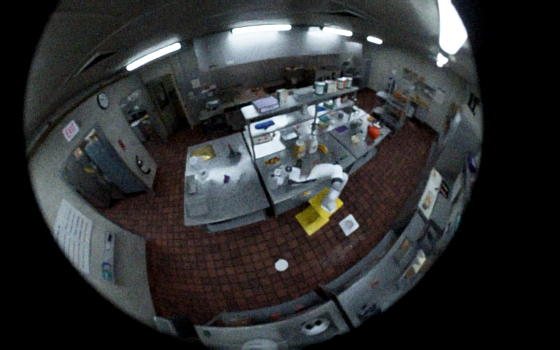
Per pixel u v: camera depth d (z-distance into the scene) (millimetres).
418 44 771
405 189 1358
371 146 1697
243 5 787
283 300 625
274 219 1892
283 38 2690
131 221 1669
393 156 2157
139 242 1131
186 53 3261
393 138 2600
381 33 1428
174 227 1782
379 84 4629
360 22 1102
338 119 2389
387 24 700
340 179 881
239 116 3866
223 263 1275
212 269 1164
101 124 1358
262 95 3906
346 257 973
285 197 1410
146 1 273
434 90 1600
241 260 1324
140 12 333
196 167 1631
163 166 3193
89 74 593
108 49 481
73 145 628
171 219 1923
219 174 1826
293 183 1057
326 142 2019
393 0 206
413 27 349
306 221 1734
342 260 958
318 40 2905
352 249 1046
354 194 1868
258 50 2710
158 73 3249
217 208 1384
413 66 2383
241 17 1248
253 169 1836
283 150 2052
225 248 1510
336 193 1021
